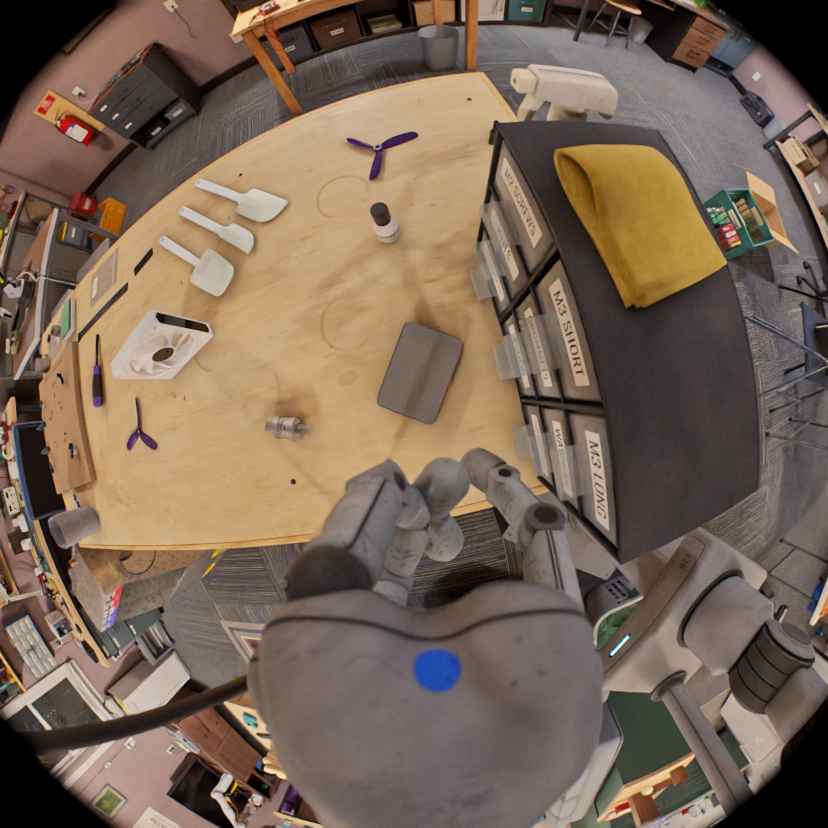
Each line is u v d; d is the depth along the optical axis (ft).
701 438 0.447
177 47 1.964
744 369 0.418
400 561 0.487
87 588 1.891
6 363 2.350
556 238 0.454
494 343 1.147
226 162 1.195
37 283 2.090
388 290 1.172
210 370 1.289
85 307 1.408
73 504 1.611
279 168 1.170
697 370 0.438
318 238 1.182
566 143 0.424
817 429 3.012
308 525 1.294
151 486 1.408
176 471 1.367
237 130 3.941
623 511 0.478
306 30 2.814
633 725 2.158
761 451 3.388
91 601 1.921
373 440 1.228
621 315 0.451
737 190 2.257
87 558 1.901
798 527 3.232
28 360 2.451
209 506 1.356
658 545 0.473
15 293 1.753
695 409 0.445
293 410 1.255
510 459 1.177
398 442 1.218
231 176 1.199
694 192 0.392
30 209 2.476
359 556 0.249
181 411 1.330
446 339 1.106
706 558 0.969
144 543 1.473
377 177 1.130
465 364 1.166
